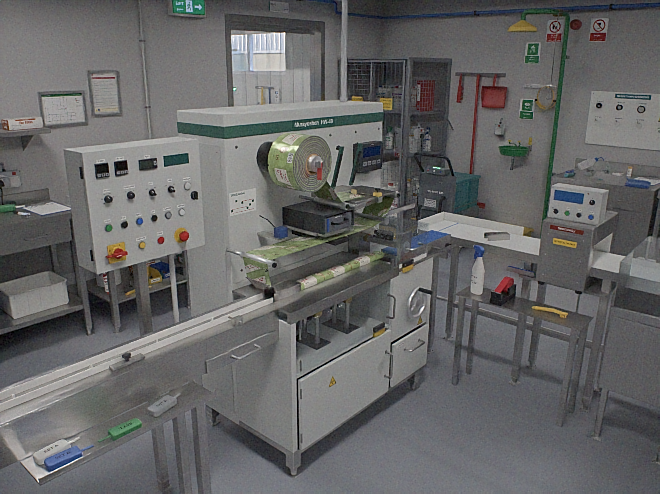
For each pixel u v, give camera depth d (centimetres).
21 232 346.9
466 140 608.7
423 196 571.8
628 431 291.5
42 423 165.6
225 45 490.2
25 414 161.0
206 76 482.4
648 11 467.8
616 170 511.9
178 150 208.3
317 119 270.0
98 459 269.9
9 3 357.3
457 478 258.8
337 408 265.3
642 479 256.6
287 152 228.3
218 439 285.9
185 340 206.0
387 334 285.2
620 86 496.1
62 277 389.6
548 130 547.8
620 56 490.4
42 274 398.7
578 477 258.6
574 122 529.7
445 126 616.8
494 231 350.9
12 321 360.7
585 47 507.8
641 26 474.0
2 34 358.2
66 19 386.2
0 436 156.7
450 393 327.3
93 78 409.2
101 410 180.0
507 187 589.8
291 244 247.6
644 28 472.8
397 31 634.0
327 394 256.8
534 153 562.4
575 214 288.0
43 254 409.1
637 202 453.2
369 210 289.9
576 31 509.7
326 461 270.3
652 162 493.0
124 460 269.5
